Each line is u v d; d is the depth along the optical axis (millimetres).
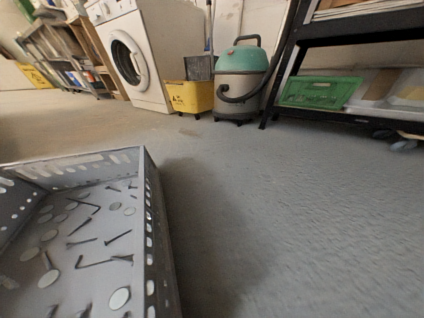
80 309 207
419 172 498
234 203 380
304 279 240
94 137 766
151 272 170
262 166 530
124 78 1109
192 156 593
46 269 249
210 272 249
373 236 303
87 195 393
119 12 751
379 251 278
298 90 648
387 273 247
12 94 2268
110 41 899
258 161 559
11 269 249
